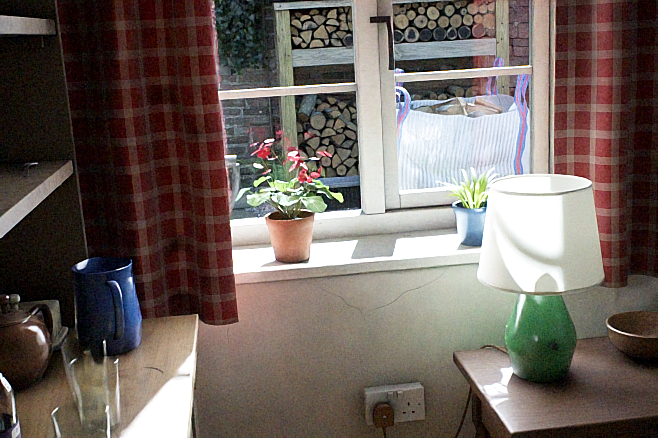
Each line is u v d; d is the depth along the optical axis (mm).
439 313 2059
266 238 2217
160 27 1793
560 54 1922
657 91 1941
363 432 2098
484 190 2111
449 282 2045
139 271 1822
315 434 2082
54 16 1600
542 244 1642
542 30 2215
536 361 1745
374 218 2242
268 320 2006
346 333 2037
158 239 1858
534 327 1738
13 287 1701
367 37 2137
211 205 1804
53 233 1688
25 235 1682
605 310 2109
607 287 1976
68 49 1766
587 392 1714
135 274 1824
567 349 1744
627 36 1848
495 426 1826
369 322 2039
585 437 1624
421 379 2086
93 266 1633
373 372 2067
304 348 2032
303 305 2007
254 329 2007
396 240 2171
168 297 1909
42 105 1633
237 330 2003
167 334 1664
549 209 1634
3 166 1614
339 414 2078
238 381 2032
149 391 1400
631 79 1943
